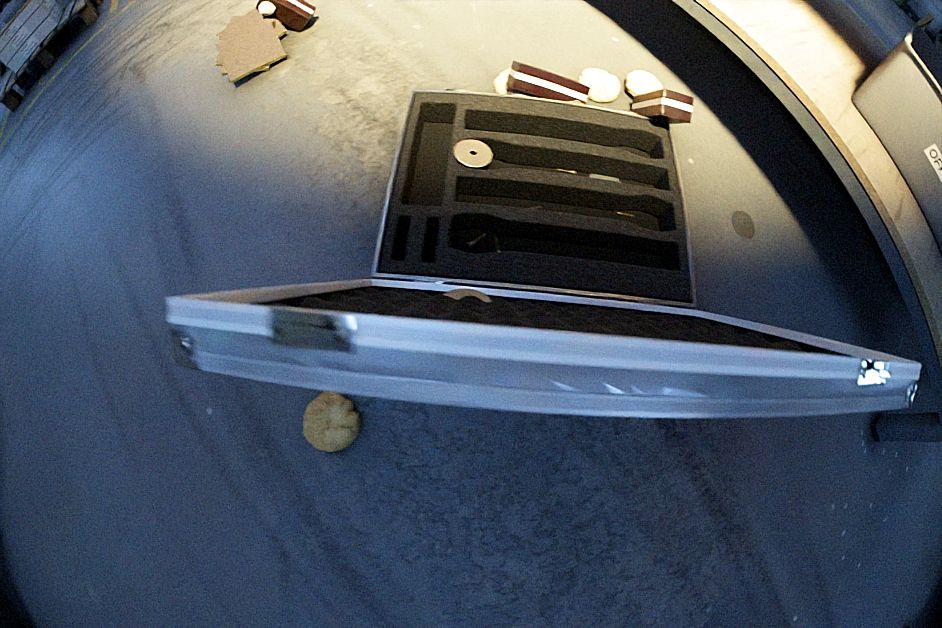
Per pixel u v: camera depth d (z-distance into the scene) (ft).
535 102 1.574
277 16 1.779
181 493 1.409
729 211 1.681
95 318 1.572
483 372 0.400
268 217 1.665
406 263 1.398
